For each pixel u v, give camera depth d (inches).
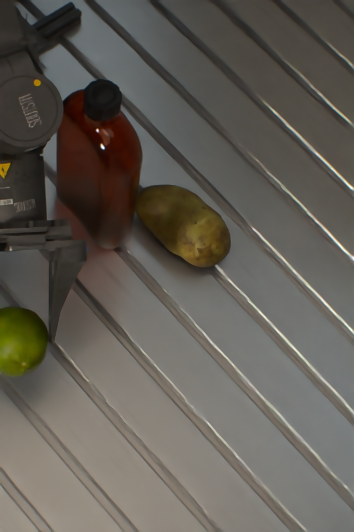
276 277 41.62
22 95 30.11
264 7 47.16
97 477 37.66
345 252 42.46
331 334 40.84
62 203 42.05
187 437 38.60
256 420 39.12
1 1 31.97
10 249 31.74
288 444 38.85
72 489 37.39
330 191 43.48
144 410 38.87
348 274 41.98
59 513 36.98
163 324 40.34
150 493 37.61
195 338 40.27
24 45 30.86
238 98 44.93
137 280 40.99
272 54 46.47
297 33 46.72
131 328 40.15
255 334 40.54
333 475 38.56
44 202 33.45
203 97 44.78
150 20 46.21
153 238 41.80
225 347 40.20
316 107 45.15
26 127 30.15
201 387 39.45
